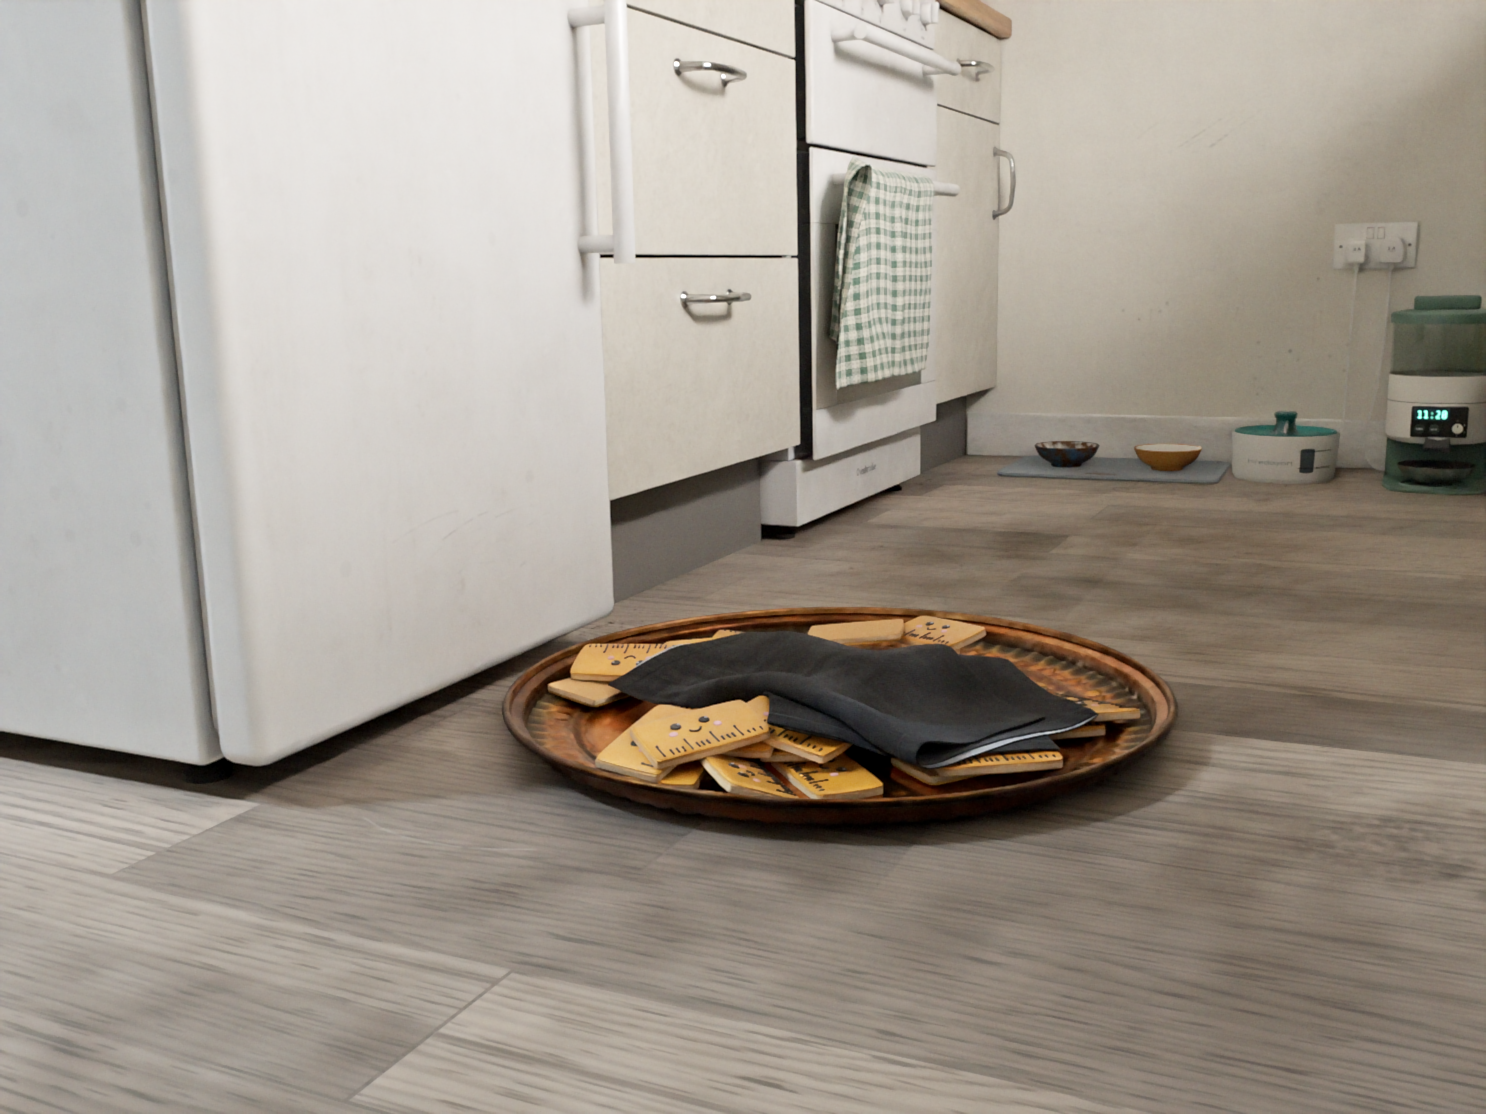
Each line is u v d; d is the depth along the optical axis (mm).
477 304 1295
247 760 1095
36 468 1132
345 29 1115
